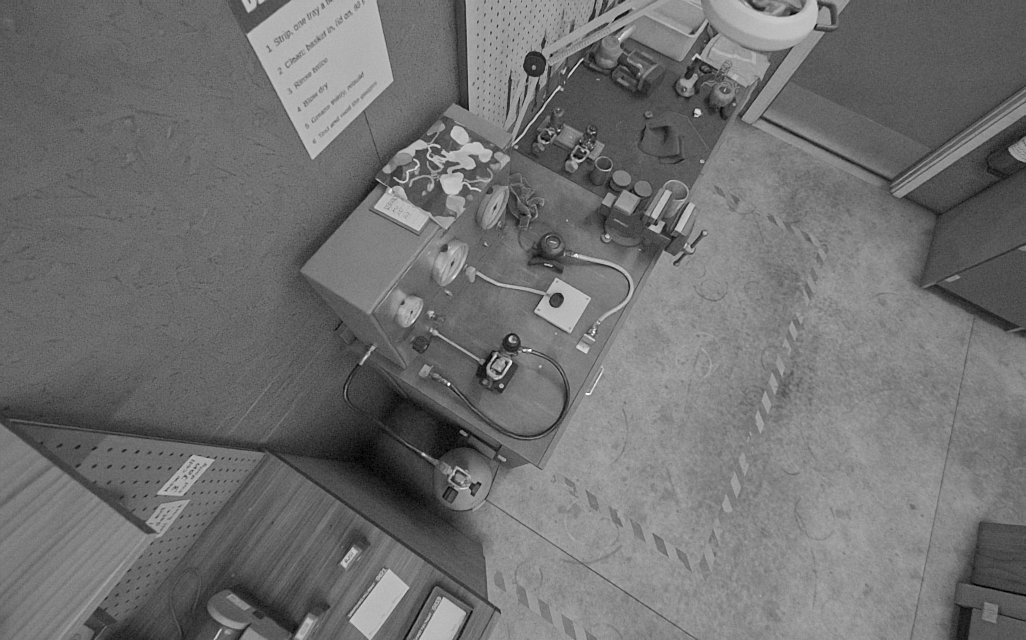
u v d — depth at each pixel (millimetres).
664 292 2253
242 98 523
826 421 2074
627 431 1983
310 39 561
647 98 1496
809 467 1990
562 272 1222
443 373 1104
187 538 896
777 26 659
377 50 677
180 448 724
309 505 974
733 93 1449
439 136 859
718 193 2510
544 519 1825
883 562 1870
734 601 1772
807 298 2307
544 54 856
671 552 1818
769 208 2501
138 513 717
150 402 649
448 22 801
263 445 1031
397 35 701
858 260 2421
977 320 2342
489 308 1177
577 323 1181
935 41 2032
